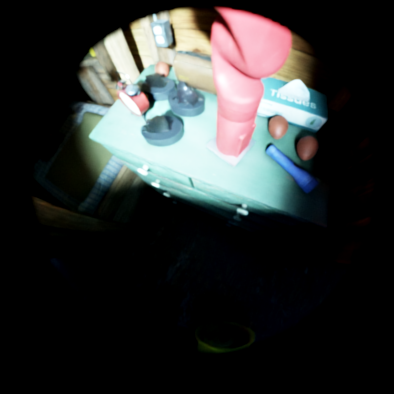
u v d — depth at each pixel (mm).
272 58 179
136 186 1119
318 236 463
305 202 397
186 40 638
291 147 459
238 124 321
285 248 672
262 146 465
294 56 525
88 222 778
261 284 1044
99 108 1070
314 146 394
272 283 1041
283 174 429
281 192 411
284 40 161
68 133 1009
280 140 470
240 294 1030
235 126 327
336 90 554
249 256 1120
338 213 410
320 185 411
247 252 1131
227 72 254
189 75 501
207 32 573
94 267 1138
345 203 367
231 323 894
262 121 499
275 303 989
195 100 502
